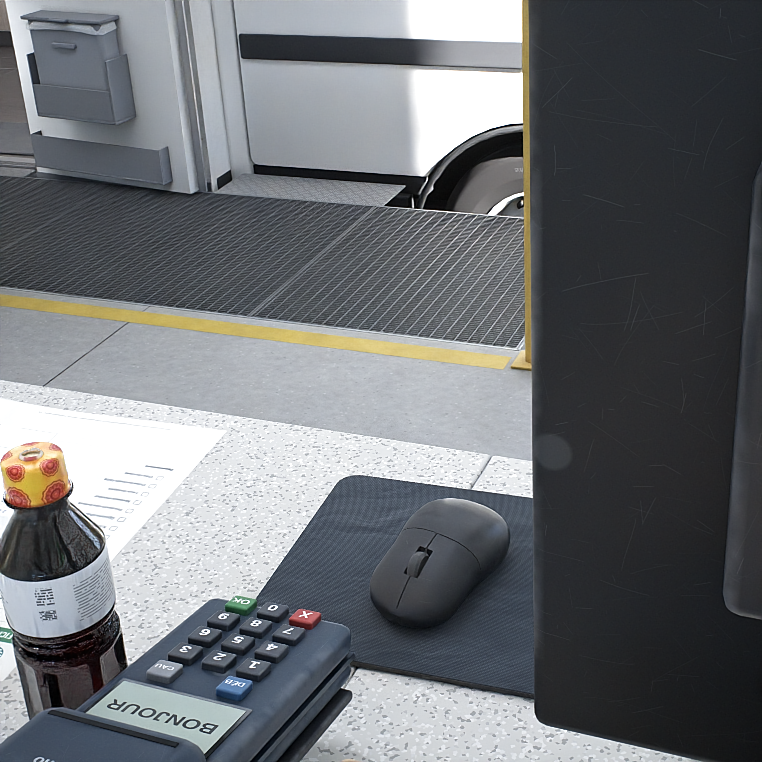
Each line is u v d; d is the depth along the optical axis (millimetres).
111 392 3090
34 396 1053
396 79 4198
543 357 410
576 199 382
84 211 4298
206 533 858
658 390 399
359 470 918
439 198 4886
